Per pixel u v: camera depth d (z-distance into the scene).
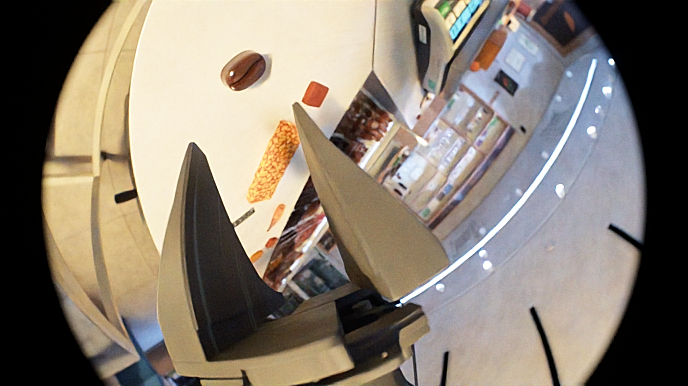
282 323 0.060
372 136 0.758
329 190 0.052
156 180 0.087
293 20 0.089
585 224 0.594
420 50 0.242
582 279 0.417
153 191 0.088
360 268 0.055
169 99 0.064
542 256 1.059
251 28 0.073
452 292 2.275
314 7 0.089
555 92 1.589
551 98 1.724
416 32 0.193
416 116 0.811
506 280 1.413
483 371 0.767
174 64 0.051
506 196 2.480
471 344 1.181
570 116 1.089
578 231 0.668
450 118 3.255
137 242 0.620
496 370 0.661
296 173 0.287
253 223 0.275
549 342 0.402
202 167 0.057
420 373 1.372
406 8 0.147
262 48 0.093
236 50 0.079
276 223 0.358
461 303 1.892
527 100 2.152
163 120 0.069
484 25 0.157
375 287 0.050
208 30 0.052
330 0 0.090
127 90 0.241
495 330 1.052
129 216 0.513
